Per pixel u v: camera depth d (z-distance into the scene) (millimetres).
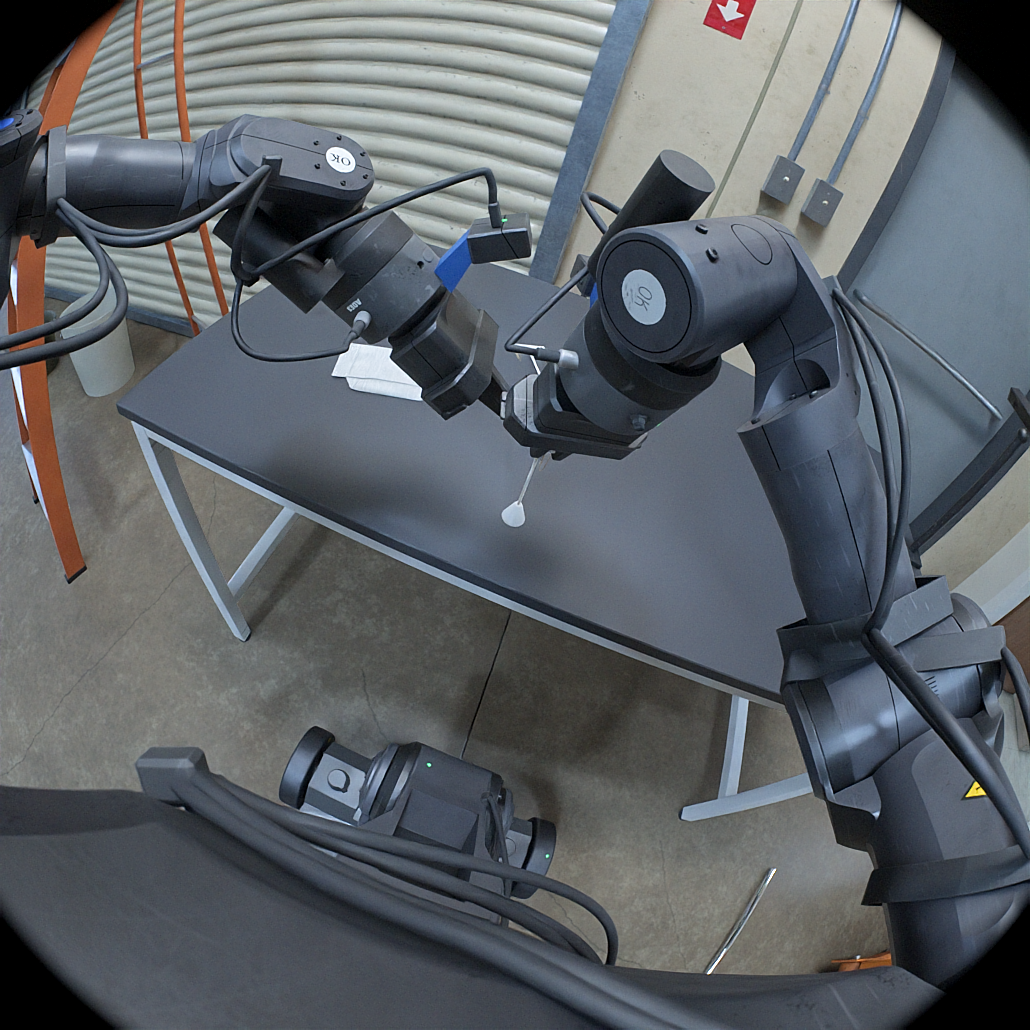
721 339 214
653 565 577
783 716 1396
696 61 764
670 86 842
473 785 568
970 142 587
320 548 1395
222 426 549
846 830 182
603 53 760
